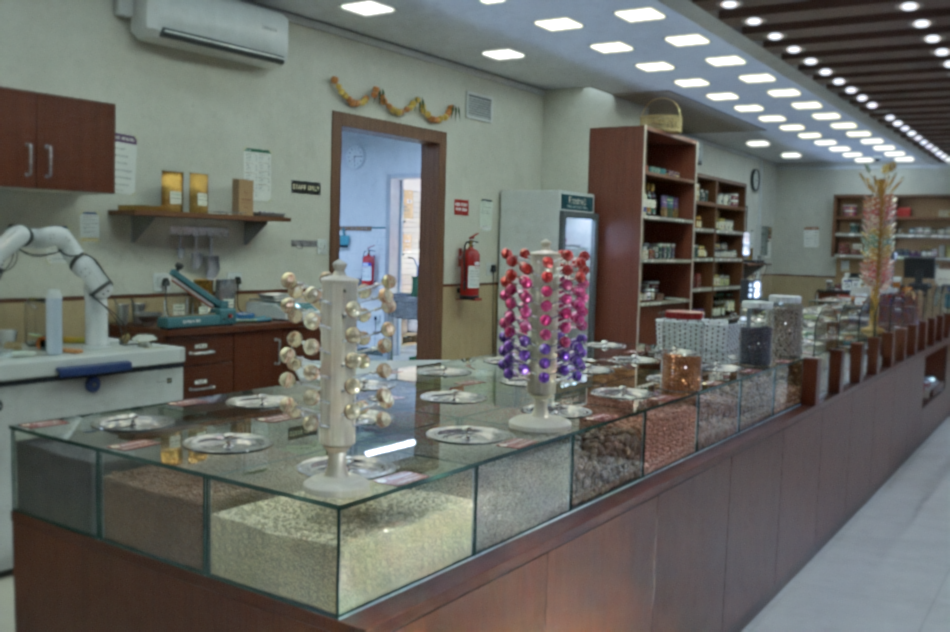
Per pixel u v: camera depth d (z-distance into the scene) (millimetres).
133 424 2159
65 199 4441
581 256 2227
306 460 1837
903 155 12286
